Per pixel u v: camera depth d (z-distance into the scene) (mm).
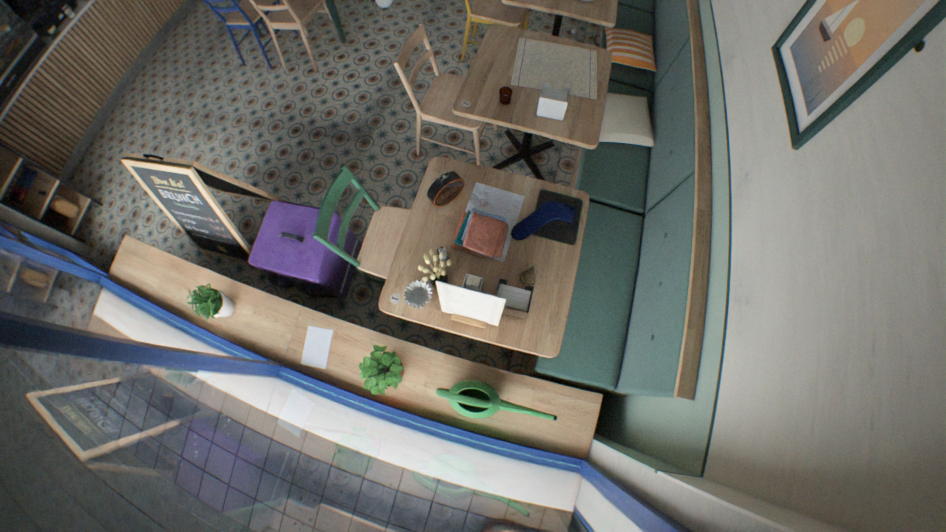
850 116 606
